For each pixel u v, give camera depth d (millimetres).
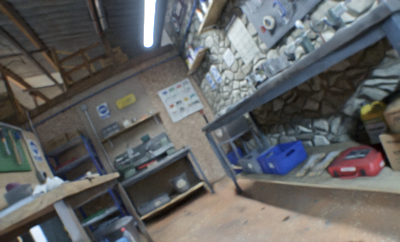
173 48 4247
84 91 3792
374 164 994
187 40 3701
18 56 3842
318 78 1735
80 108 3730
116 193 3617
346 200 1295
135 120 3752
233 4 2218
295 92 2071
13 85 5432
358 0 1125
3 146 1317
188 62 3806
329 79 1635
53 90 6609
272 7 1760
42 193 683
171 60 4229
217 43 2913
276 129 2657
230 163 3438
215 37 2880
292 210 1617
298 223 1398
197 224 2426
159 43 5013
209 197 3266
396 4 525
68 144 3219
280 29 1818
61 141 3256
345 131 1708
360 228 986
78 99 3747
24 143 1680
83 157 3239
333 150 1710
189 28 3411
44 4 3043
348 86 1497
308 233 1226
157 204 3299
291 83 1107
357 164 1080
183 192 3453
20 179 1369
